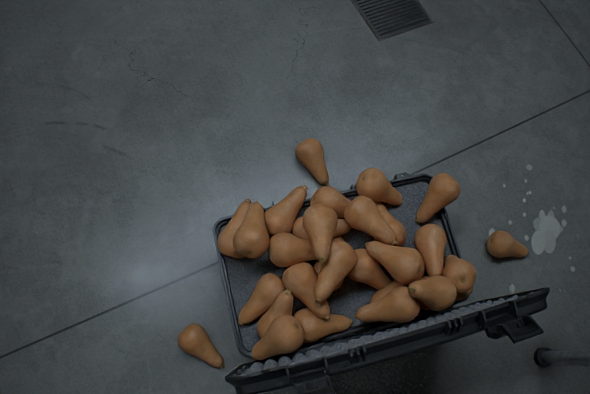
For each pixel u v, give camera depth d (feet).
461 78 4.040
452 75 4.046
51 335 3.215
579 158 3.832
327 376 1.711
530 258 3.526
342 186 3.668
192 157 3.705
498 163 3.783
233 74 3.964
